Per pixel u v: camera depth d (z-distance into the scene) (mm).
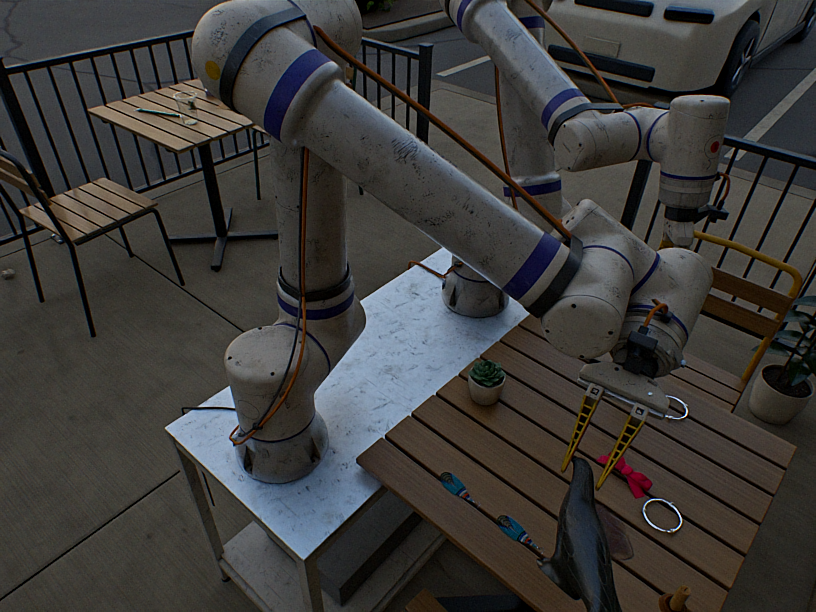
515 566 1036
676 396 1371
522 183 1546
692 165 1071
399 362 1487
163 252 3070
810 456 2155
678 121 1059
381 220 3395
